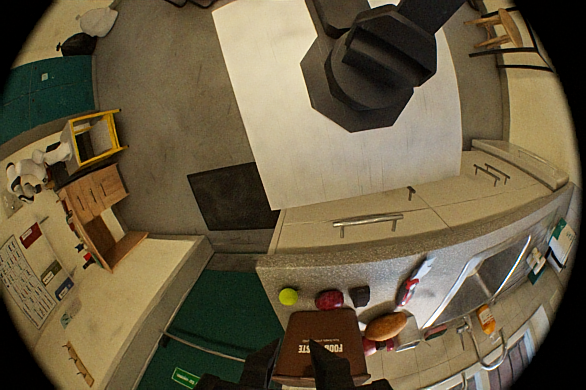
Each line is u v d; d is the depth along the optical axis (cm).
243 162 120.8
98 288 93.9
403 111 26.9
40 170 44.7
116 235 166.8
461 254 24.1
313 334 30.3
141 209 163.0
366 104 21.2
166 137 120.8
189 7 71.8
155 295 92.5
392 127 28.7
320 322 32.8
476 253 23.4
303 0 20.3
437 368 28.4
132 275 113.5
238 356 71.4
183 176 133.9
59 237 83.6
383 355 45.7
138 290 97.7
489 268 37.5
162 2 66.6
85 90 88.5
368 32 11.7
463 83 66.7
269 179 37.4
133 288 99.3
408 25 8.4
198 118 111.1
